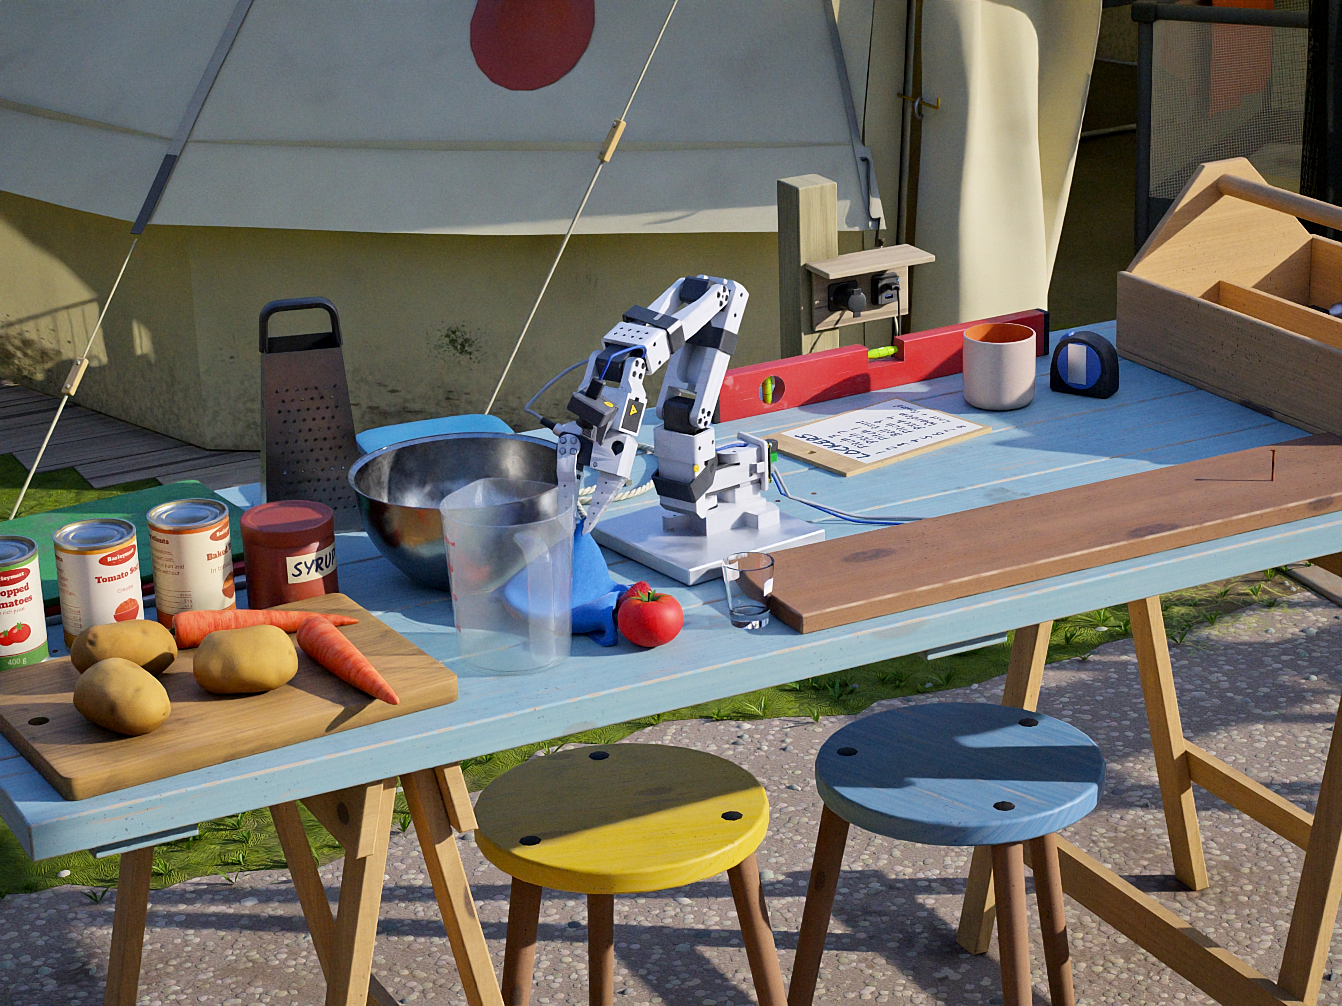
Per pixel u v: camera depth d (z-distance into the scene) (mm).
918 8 5241
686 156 5242
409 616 2781
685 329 2798
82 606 2697
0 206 5868
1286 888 3830
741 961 3698
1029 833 3067
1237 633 4622
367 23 5474
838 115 5229
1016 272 5229
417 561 2792
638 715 2624
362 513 2821
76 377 5204
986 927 3686
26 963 3755
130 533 2717
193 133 5399
